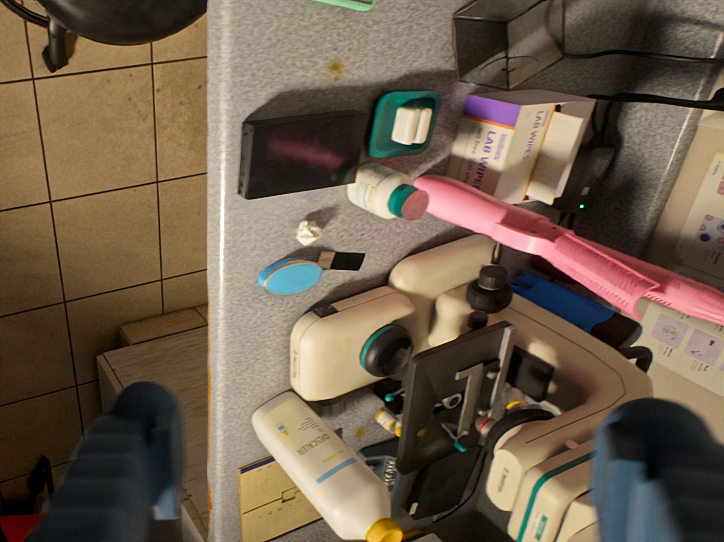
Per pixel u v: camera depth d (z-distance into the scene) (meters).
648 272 0.561
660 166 0.823
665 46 0.786
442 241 0.869
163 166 1.655
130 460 0.216
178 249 1.800
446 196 0.744
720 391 0.837
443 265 0.837
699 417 0.196
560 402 0.740
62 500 0.191
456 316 0.845
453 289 0.864
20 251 1.628
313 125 0.672
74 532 0.171
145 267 1.789
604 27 0.785
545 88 0.799
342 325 0.806
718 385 0.837
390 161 0.768
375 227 0.812
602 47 0.800
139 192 1.667
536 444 0.618
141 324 1.846
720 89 0.731
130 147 1.596
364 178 0.735
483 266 0.863
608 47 0.803
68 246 1.670
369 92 0.708
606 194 0.897
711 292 0.523
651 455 0.192
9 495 2.032
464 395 0.767
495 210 0.692
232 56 0.630
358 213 0.790
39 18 1.140
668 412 0.196
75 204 1.619
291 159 0.683
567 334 0.758
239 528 1.030
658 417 0.195
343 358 0.834
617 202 0.885
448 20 0.699
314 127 0.674
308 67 0.666
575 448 0.600
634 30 0.805
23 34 1.379
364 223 0.802
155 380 1.619
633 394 0.661
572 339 0.749
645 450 0.193
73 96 1.483
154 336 1.786
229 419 0.892
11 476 1.995
